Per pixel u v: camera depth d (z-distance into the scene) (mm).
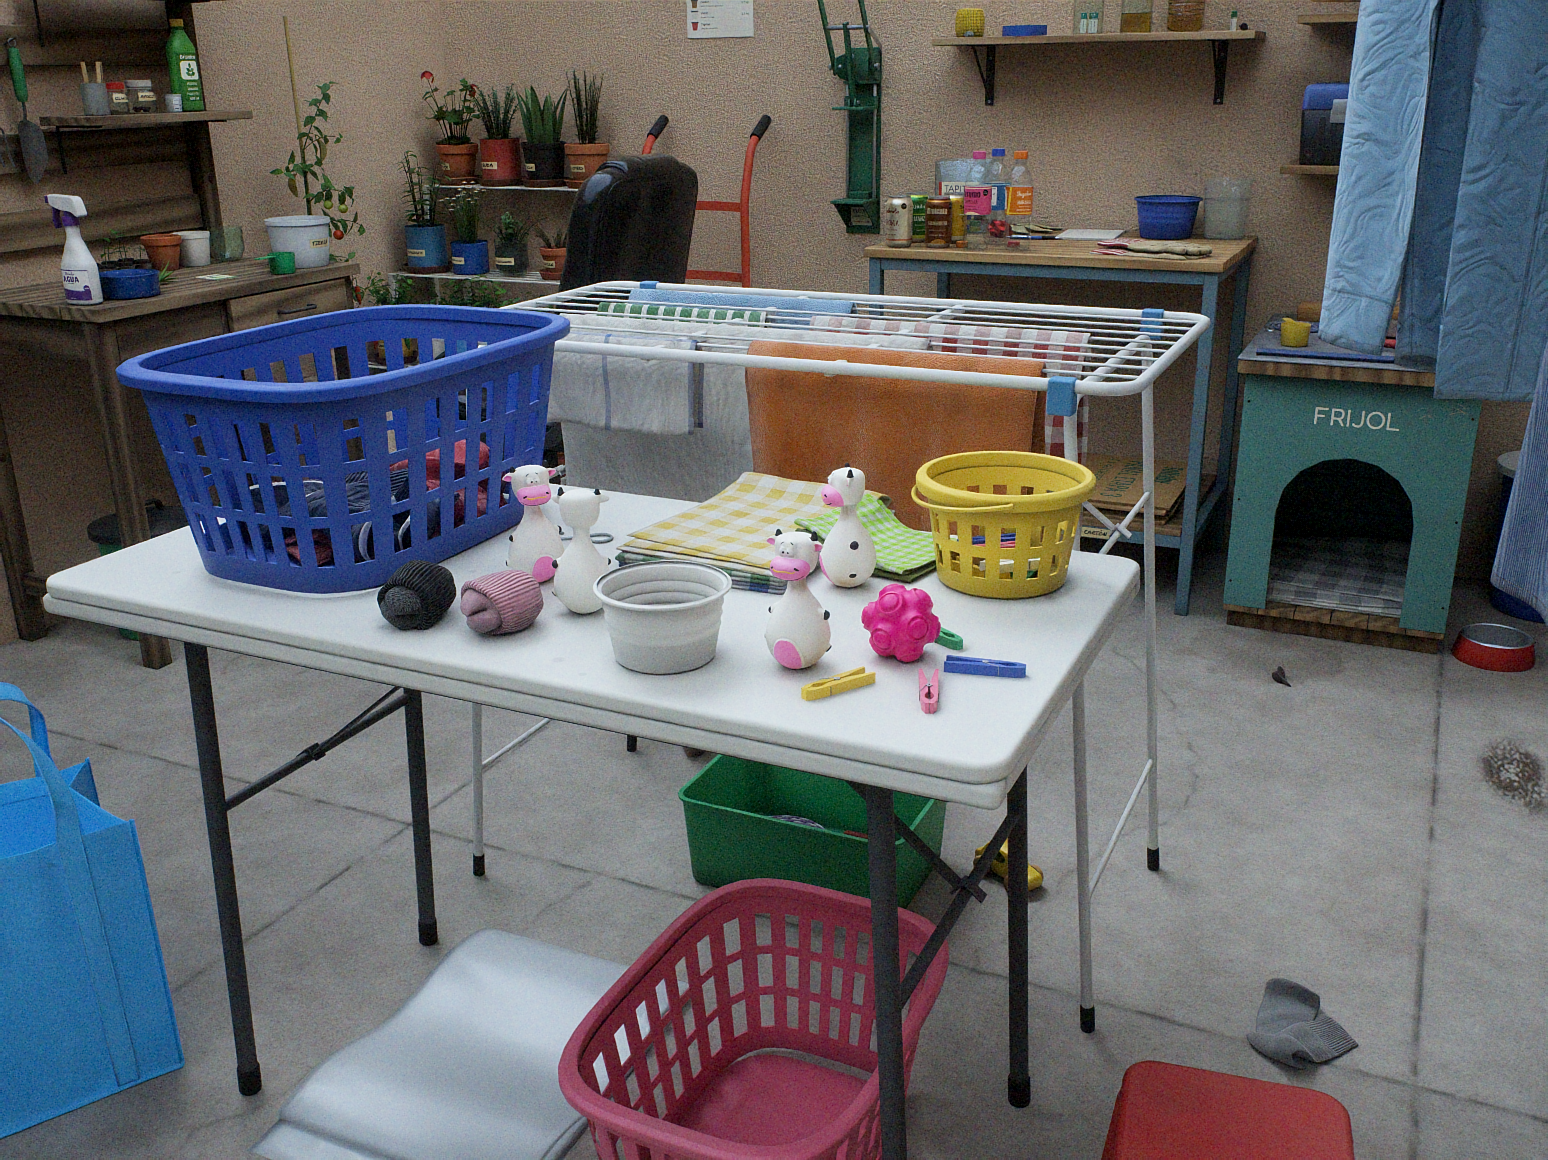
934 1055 1905
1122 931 2172
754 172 4147
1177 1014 1980
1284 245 3582
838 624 1407
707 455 2073
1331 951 2116
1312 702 2942
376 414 1440
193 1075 1887
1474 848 2387
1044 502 1404
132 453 3046
